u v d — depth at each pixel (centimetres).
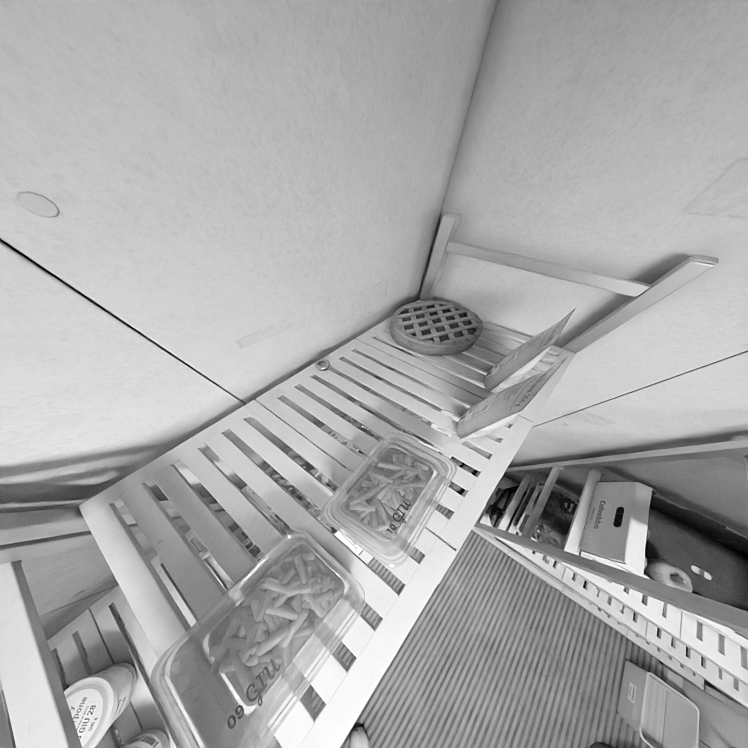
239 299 31.4
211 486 33.3
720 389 46.8
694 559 64.8
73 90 14.3
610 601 85.3
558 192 38.7
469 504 32.0
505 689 103.4
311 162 26.4
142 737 40.6
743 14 22.4
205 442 37.8
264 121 21.3
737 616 32.6
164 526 30.1
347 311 51.7
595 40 27.4
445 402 43.5
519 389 27.9
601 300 46.9
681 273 34.3
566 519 95.5
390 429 39.6
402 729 96.5
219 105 18.8
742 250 32.7
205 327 30.7
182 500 32.1
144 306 24.4
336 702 21.1
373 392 94.6
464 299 65.4
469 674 106.1
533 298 54.3
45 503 31.5
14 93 13.2
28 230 16.5
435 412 42.0
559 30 28.2
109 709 40.2
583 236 41.1
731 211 30.9
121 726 42.6
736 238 32.2
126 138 16.8
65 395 24.8
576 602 113.2
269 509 63.1
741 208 30.3
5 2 11.7
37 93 13.6
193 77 17.1
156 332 26.9
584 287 46.8
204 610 25.0
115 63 14.7
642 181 33.1
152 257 22.2
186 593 25.9
